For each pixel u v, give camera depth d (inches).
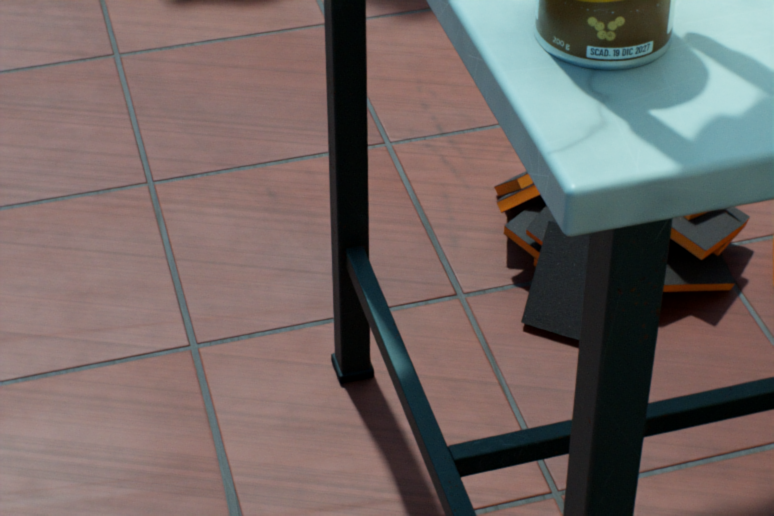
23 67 89.86
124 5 95.40
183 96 87.47
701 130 30.79
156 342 71.41
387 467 65.32
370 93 87.72
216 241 77.24
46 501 63.84
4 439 66.58
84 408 68.06
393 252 76.56
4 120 85.58
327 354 70.78
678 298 73.86
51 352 70.88
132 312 73.04
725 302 73.64
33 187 80.75
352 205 63.73
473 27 33.91
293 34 92.72
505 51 33.10
